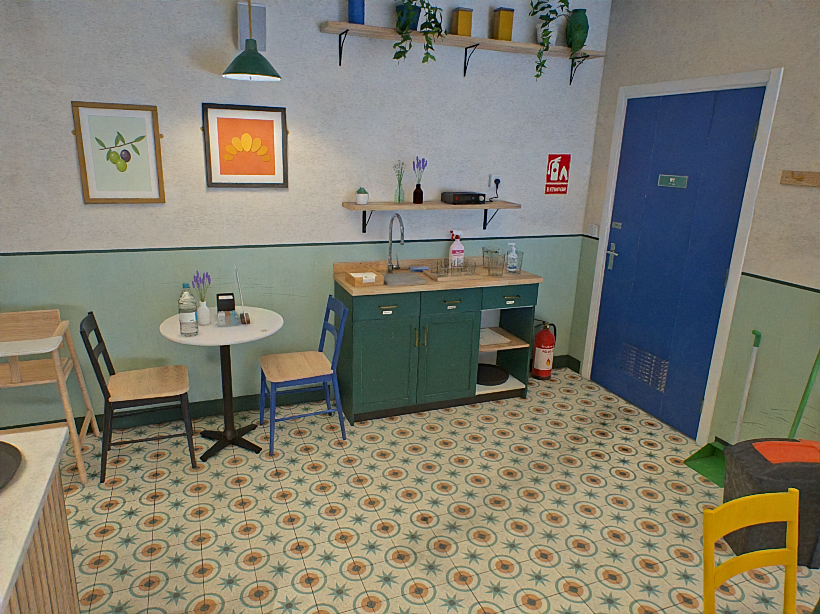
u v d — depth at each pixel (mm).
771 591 2314
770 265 2952
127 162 3045
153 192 3129
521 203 4033
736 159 3088
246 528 2569
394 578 2303
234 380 3596
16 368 2719
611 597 2247
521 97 3811
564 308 4434
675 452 3346
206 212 3266
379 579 2295
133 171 3066
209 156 3173
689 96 3339
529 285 3712
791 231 2840
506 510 2756
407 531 2583
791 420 2909
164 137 3085
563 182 4114
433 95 3581
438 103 3607
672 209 3507
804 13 2719
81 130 2930
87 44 2851
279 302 3568
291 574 2307
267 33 3136
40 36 2775
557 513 2747
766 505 1563
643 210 3726
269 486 2884
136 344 3318
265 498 2787
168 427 3438
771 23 2866
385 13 3340
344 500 2790
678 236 3479
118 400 2798
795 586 1594
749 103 2999
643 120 3674
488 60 3654
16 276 3004
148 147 3062
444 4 3454
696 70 3284
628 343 3937
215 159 3201
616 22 3838
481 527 2627
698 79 3259
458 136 3717
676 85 3402
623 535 2609
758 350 3047
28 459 1428
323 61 3283
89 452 3145
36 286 3051
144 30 2923
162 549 2426
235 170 3256
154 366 3390
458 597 2218
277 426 3489
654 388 3748
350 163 3500
